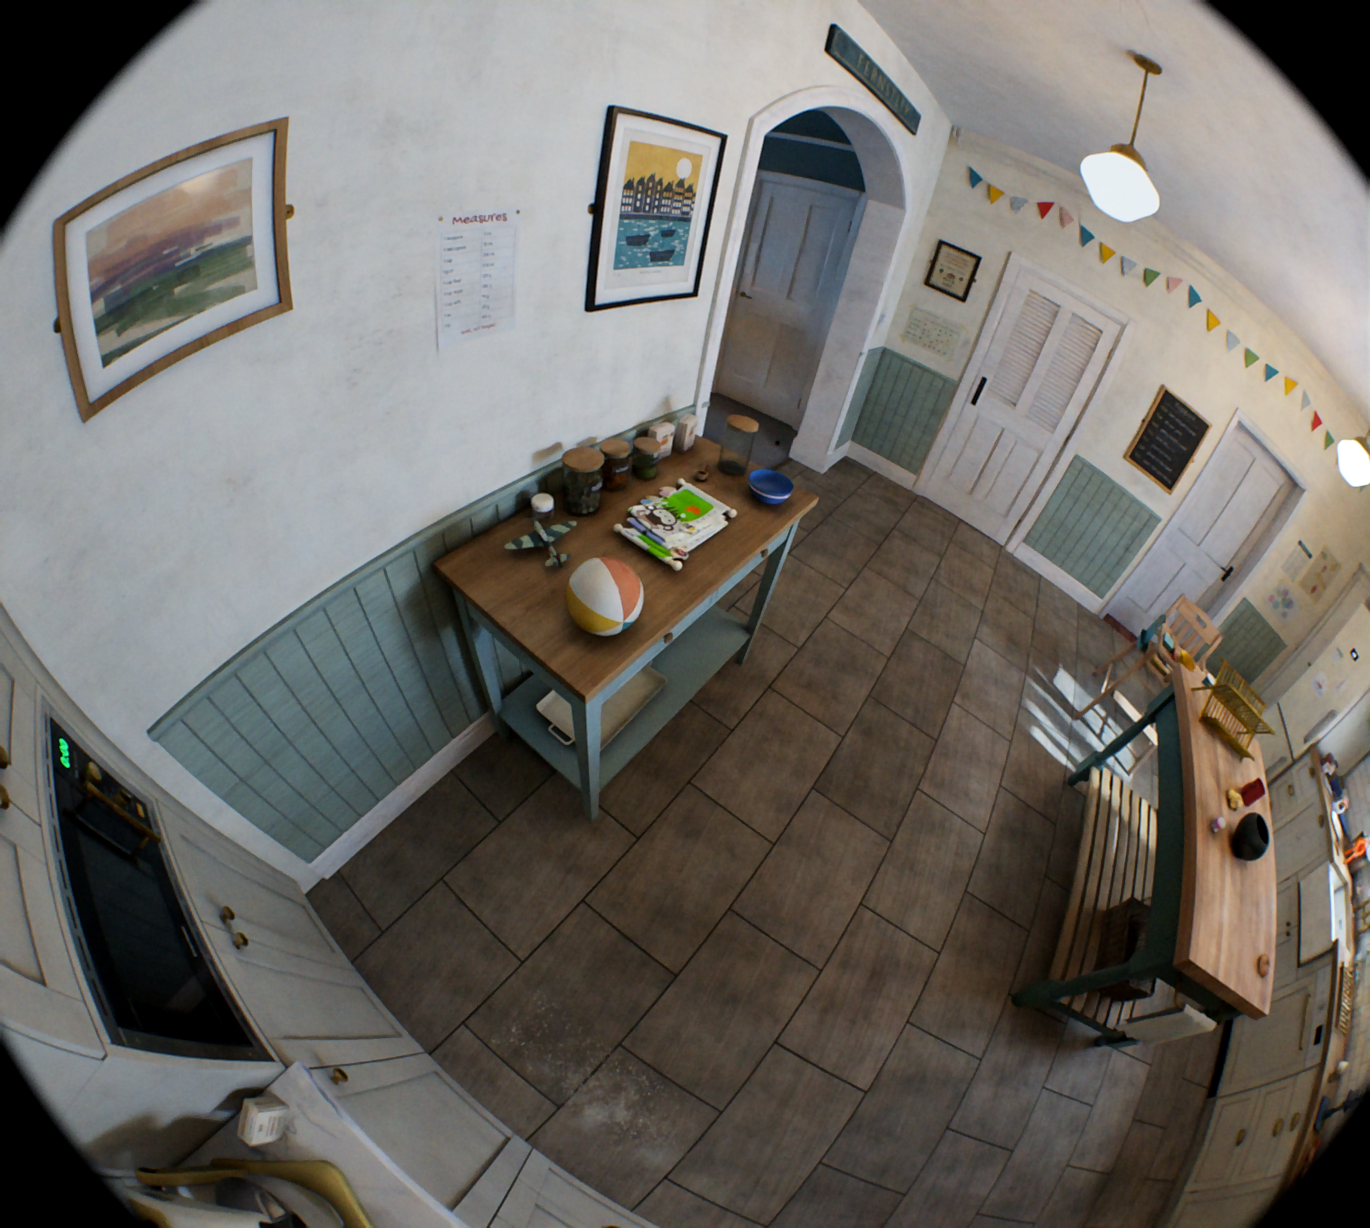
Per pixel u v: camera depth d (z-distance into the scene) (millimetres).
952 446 3389
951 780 2062
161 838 531
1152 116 493
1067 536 3134
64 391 207
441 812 1608
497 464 1197
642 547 1292
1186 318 1676
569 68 548
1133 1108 917
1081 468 2800
